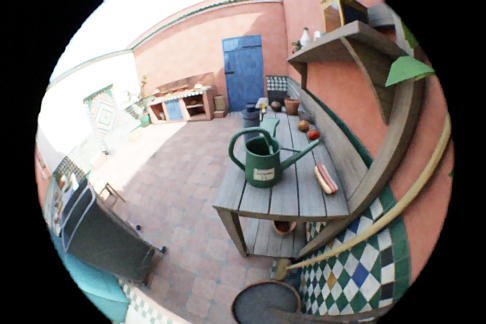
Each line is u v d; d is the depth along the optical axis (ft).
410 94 0.231
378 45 0.212
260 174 1.272
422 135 0.243
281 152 1.844
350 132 1.352
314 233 2.197
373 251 0.548
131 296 1.243
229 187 1.427
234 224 1.469
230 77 9.866
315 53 1.139
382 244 0.476
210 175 5.621
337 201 1.117
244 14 5.932
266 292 1.521
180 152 7.267
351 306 0.328
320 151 1.794
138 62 9.159
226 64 9.158
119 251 1.470
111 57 5.644
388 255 0.345
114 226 1.530
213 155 6.752
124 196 4.667
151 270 2.337
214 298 1.971
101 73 5.397
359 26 0.186
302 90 3.599
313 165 1.579
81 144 5.193
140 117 11.241
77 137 4.608
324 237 1.419
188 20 6.382
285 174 1.509
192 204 4.474
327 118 1.805
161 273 2.342
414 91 0.193
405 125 0.347
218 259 2.930
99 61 4.380
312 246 1.745
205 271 2.617
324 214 1.040
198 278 2.423
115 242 1.435
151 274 2.220
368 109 0.923
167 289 1.957
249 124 1.662
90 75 4.111
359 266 0.626
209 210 4.266
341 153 1.352
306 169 1.537
